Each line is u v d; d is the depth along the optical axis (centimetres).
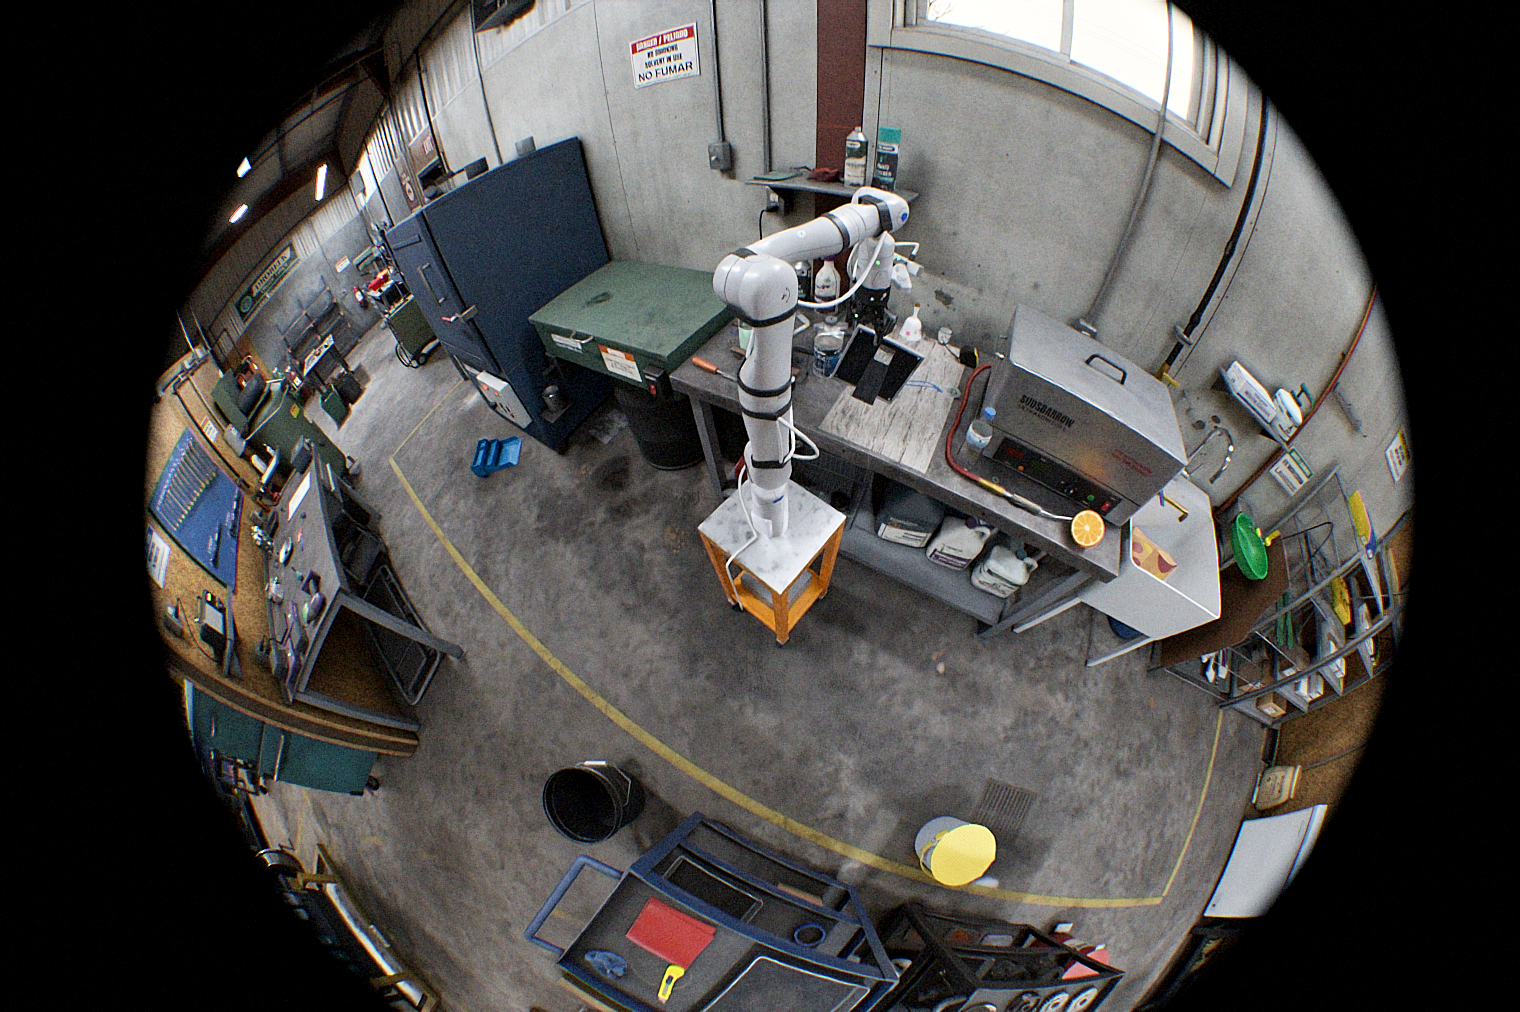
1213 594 79.5
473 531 194.4
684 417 185.3
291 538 89.7
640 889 54.1
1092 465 80.1
